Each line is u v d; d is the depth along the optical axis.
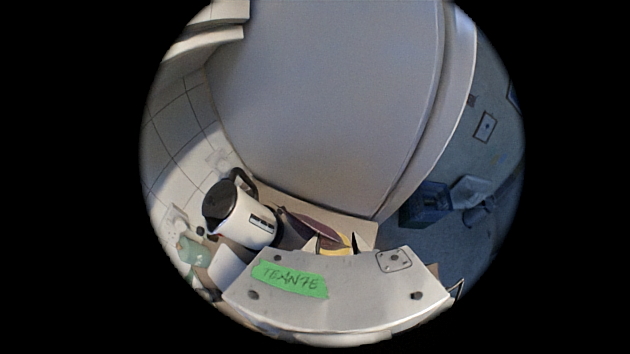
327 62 0.122
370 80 0.122
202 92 0.205
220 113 0.277
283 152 0.276
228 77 0.174
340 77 0.131
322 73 0.134
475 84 0.296
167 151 0.120
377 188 0.247
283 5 0.068
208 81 0.198
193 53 0.063
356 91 0.137
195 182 0.232
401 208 1.124
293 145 0.246
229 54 0.133
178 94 0.119
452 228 0.818
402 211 1.158
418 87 0.104
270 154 0.306
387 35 0.079
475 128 0.451
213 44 0.064
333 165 0.244
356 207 0.340
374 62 0.106
